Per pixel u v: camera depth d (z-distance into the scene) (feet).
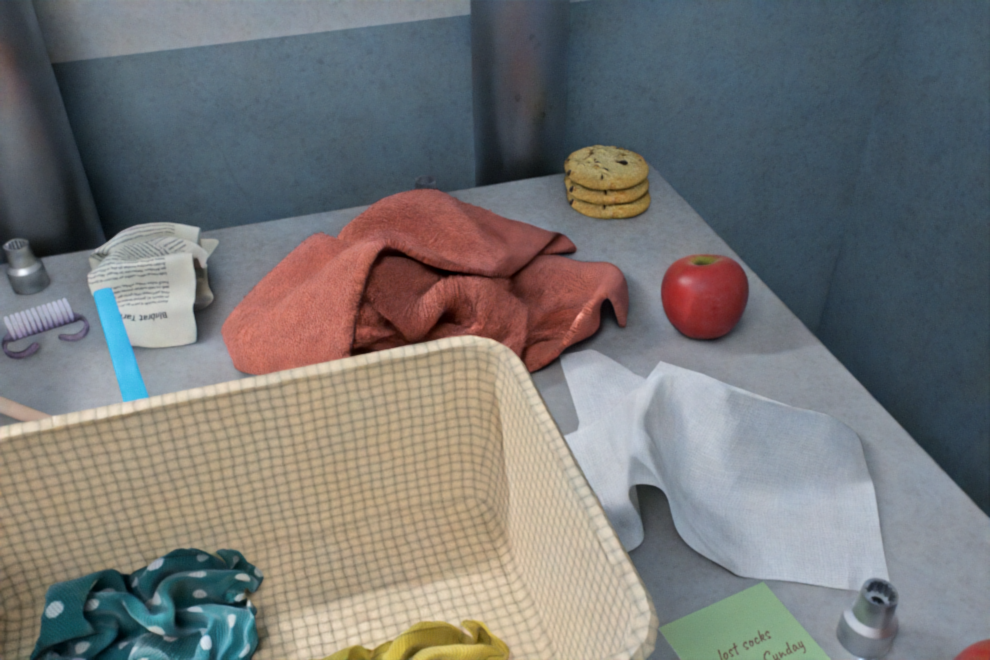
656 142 3.878
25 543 1.804
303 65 3.245
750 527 2.043
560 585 1.693
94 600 1.778
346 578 1.918
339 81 3.317
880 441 2.251
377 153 3.526
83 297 2.733
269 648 1.792
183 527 1.897
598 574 1.511
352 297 2.288
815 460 2.127
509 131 3.249
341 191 3.574
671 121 3.839
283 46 3.186
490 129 3.277
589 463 2.158
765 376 2.439
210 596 1.849
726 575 1.949
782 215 4.330
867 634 1.756
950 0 3.595
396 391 1.882
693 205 4.135
